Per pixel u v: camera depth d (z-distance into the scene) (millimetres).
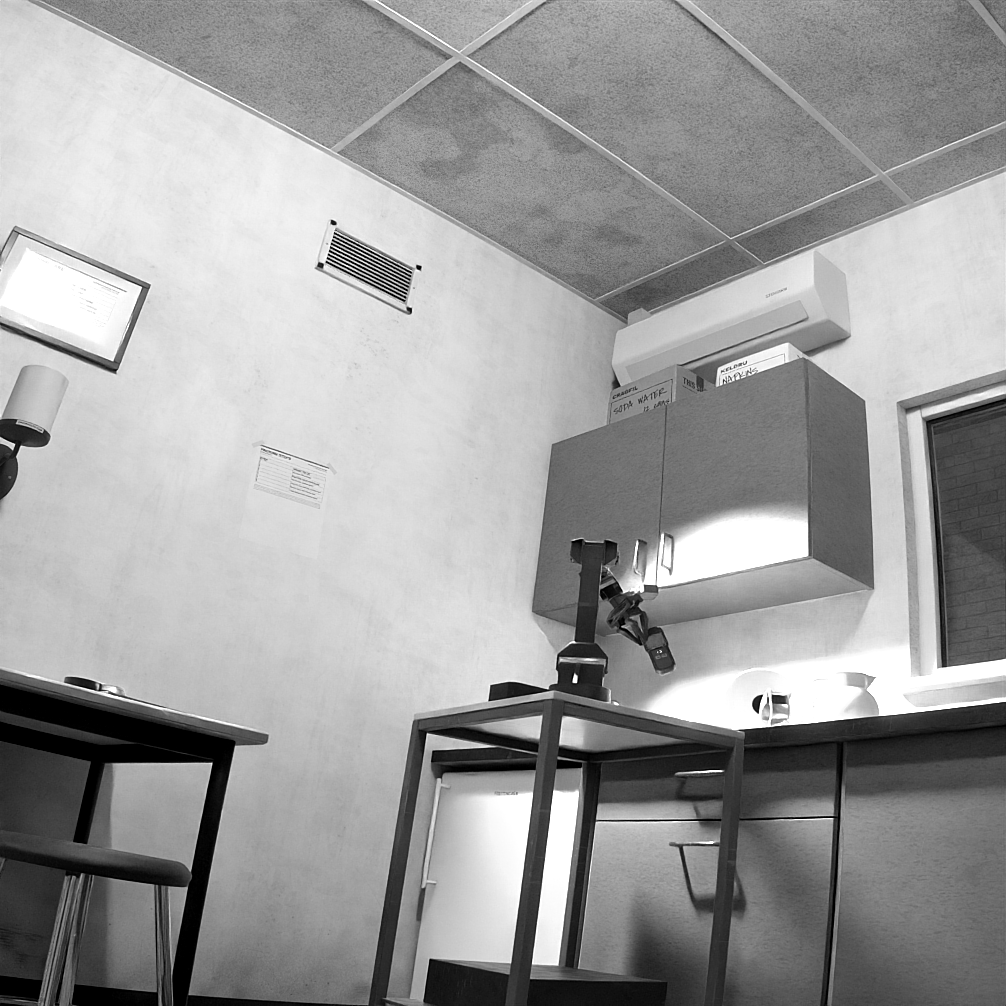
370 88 2889
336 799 2595
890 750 1860
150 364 2585
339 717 2673
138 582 2408
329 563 2789
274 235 2964
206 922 2261
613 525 3095
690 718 2453
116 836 2188
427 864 2627
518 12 2548
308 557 2750
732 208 3247
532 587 3265
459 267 3451
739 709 2248
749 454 2795
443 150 3135
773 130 2872
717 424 2934
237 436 2704
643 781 2284
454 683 2956
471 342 3388
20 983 1932
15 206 2427
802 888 1867
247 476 2692
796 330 3120
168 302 2667
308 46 2736
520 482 3358
